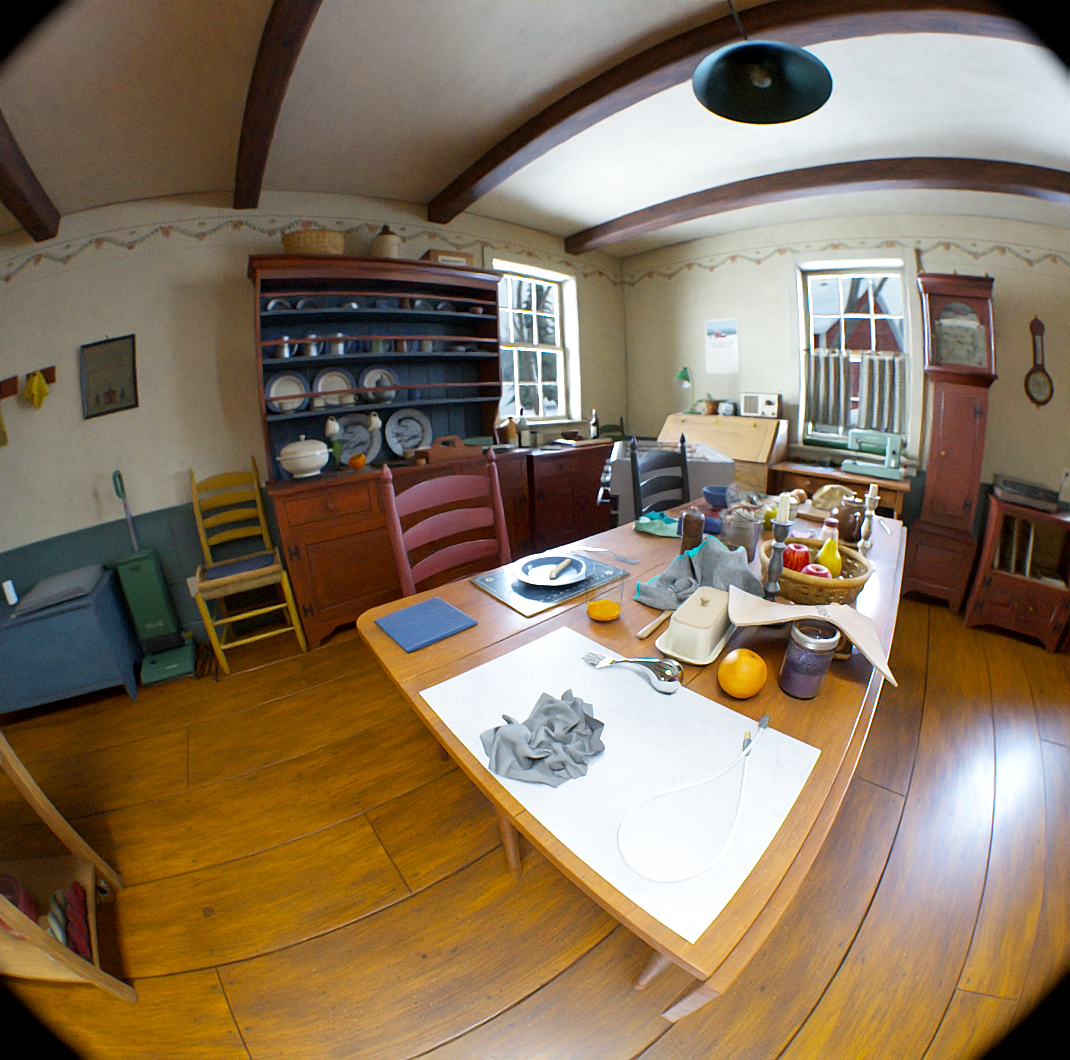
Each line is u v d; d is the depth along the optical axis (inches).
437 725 19.02
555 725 17.34
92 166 24.20
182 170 40.71
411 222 84.15
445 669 23.78
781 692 19.12
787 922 21.59
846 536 39.13
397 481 80.14
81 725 39.18
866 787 34.01
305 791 41.00
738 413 115.69
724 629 24.85
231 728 49.74
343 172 62.25
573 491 115.90
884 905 18.42
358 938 23.36
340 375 83.13
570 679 22.46
